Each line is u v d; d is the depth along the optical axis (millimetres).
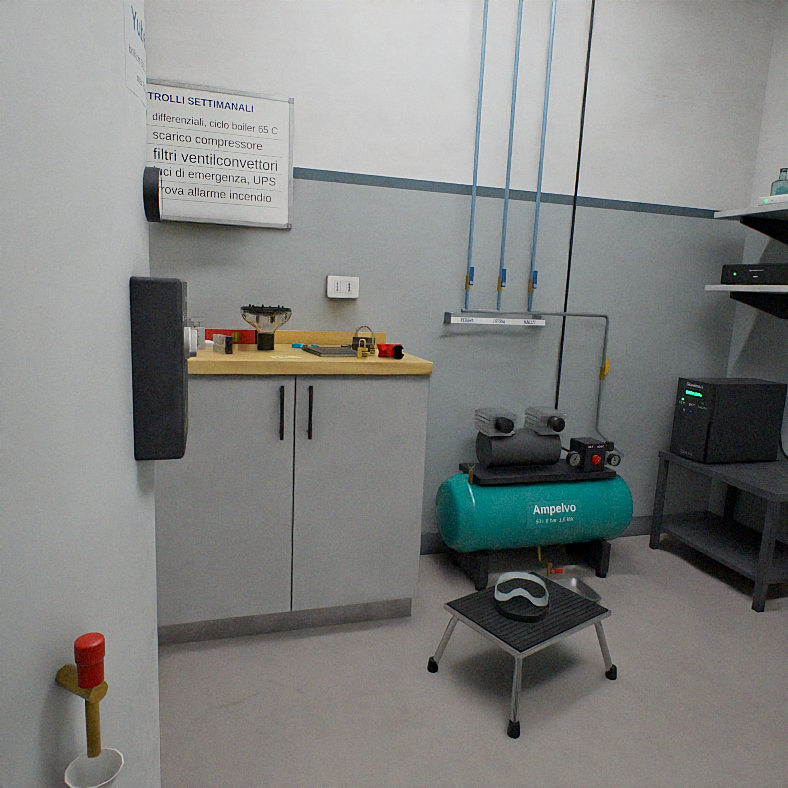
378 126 2253
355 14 2163
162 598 1790
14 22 625
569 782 1418
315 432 1838
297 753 1469
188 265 2146
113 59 749
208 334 2149
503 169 2423
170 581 1788
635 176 2600
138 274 848
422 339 2447
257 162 2142
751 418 2544
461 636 2002
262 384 1767
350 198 2268
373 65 2210
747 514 2819
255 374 1756
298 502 1860
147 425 856
